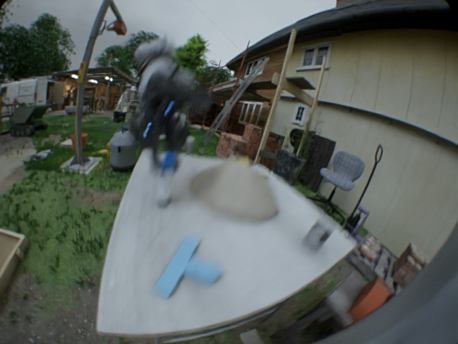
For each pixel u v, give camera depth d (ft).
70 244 1.806
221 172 1.126
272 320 1.844
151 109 0.776
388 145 4.937
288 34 9.458
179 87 0.637
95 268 1.741
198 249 0.677
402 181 4.203
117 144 4.362
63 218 2.163
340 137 7.958
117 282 0.381
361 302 0.768
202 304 0.428
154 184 1.087
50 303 0.739
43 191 2.348
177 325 0.328
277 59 13.366
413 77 2.630
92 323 0.945
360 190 6.615
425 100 2.402
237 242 0.791
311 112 8.509
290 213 1.246
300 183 10.133
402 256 2.390
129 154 4.841
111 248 0.496
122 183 4.370
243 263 0.664
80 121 3.688
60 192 2.721
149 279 0.453
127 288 0.380
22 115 3.497
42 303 0.637
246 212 0.971
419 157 3.264
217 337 1.467
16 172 2.040
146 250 0.570
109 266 0.421
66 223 2.088
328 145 8.030
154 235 0.666
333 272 3.053
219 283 0.534
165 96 0.612
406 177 3.990
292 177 6.317
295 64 11.104
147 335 0.264
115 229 0.595
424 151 2.972
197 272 0.524
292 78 6.593
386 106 4.696
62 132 6.849
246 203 0.997
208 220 0.902
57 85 12.980
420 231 2.923
